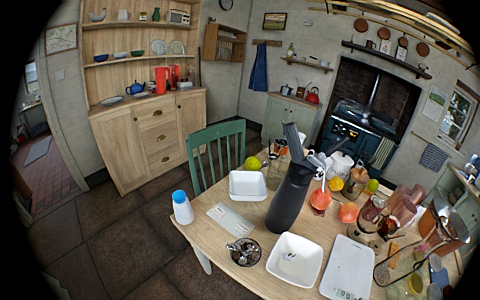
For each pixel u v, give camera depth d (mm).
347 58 1594
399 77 1261
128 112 985
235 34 1948
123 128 1003
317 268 304
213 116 2487
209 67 1953
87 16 472
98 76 850
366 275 286
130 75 1124
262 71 2269
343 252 362
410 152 1447
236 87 2634
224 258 346
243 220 459
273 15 1786
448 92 826
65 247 535
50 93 504
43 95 452
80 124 870
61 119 680
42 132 1645
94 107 860
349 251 363
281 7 1661
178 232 1067
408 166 1514
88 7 428
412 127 1337
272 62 2177
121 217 1014
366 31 1230
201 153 2036
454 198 829
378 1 487
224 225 433
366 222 363
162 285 685
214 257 344
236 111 2953
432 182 1288
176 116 1432
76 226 736
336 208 540
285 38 1885
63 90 613
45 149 1266
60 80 553
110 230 872
